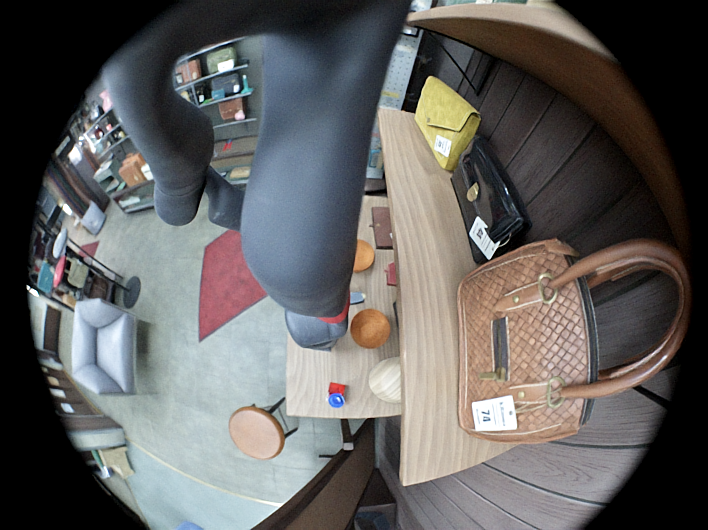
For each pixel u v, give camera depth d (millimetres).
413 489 527
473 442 189
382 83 62
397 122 441
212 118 1271
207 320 1355
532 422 104
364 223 807
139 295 1278
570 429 72
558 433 81
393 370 461
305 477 1003
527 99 190
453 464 175
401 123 442
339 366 597
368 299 691
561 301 118
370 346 600
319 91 63
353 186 102
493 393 154
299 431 1163
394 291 714
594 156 110
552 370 107
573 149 143
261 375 1285
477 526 162
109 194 1395
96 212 1197
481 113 336
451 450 184
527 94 184
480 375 168
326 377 579
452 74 392
